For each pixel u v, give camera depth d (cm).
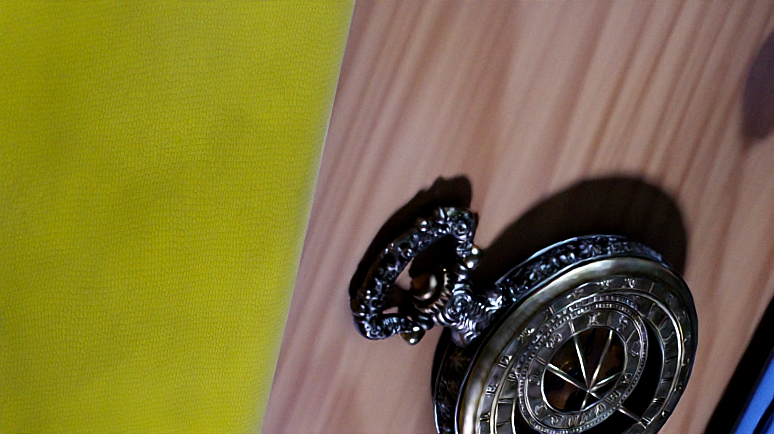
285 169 22.7
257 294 23.3
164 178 21.8
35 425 22.5
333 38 22.3
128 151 21.4
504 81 25.6
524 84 25.8
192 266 22.6
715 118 28.5
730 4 27.3
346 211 25.2
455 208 26.0
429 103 25.0
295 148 22.6
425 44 24.4
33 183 20.8
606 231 28.5
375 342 26.9
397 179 25.4
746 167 29.6
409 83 24.6
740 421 32.2
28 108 20.2
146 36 20.6
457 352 27.3
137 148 21.4
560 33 25.7
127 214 21.8
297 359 26.1
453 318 26.7
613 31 26.3
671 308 28.6
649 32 26.7
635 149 27.9
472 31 24.7
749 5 27.6
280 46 21.8
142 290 22.4
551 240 27.9
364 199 25.3
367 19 23.6
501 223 27.0
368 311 25.9
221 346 23.5
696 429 32.7
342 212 25.1
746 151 29.4
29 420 22.4
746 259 30.9
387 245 25.7
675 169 28.6
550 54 25.8
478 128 25.8
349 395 27.1
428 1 24.0
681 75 27.6
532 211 27.3
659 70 27.2
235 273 23.0
